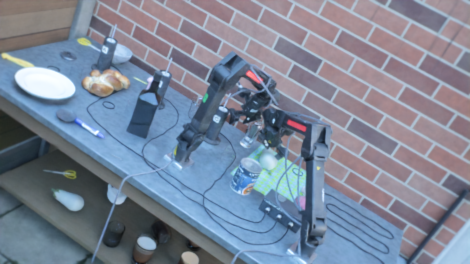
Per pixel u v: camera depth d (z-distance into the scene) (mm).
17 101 1851
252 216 1826
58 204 2365
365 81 2087
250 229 1758
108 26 2522
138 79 2359
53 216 2290
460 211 2092
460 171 2043
